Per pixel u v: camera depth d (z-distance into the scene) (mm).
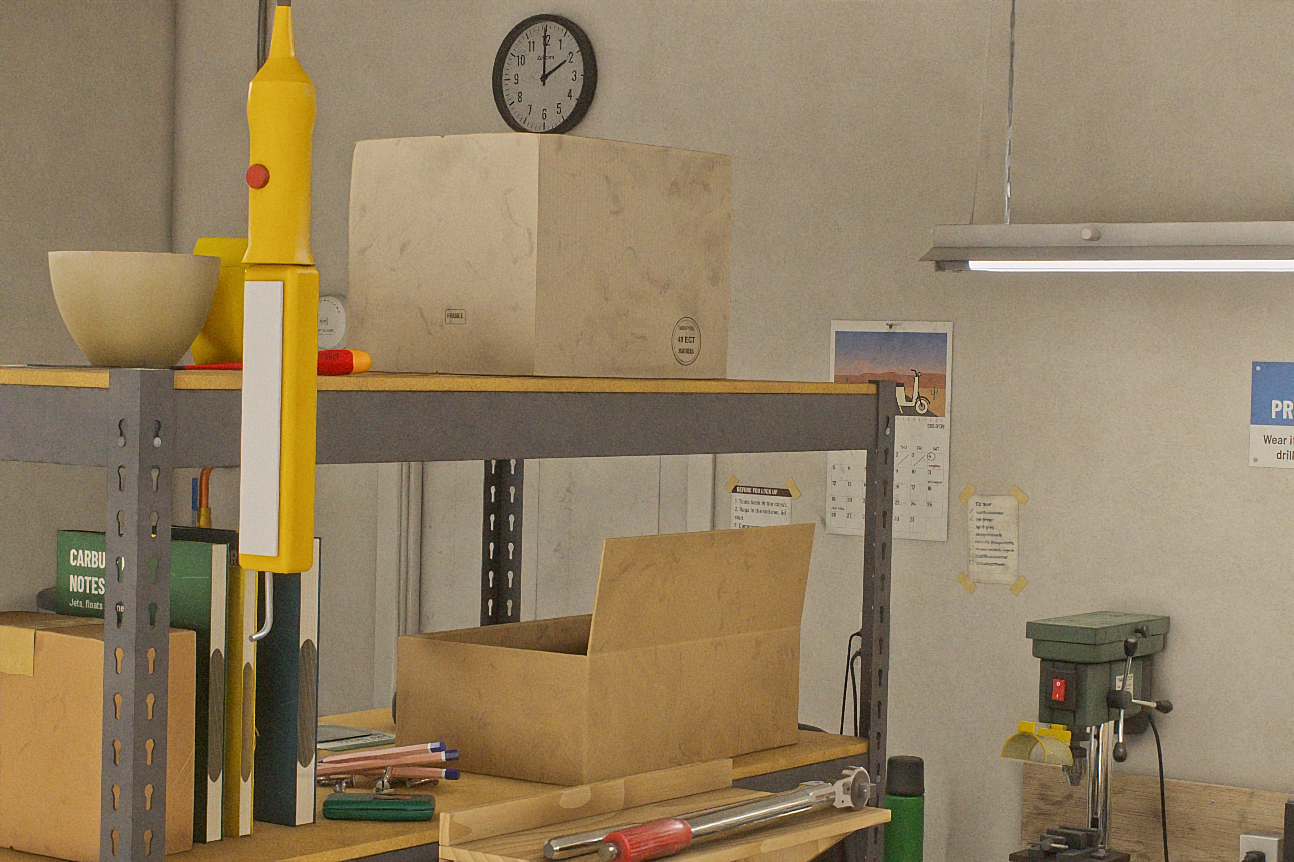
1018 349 4989
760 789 2923
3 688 2325
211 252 2868
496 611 3491
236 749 2405
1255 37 4700
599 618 2727
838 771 3057
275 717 2479
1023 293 4982
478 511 5855
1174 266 4237
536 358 2843
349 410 2353
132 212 6256
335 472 6047
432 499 5940
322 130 6064
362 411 2367
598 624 2727
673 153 3022
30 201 6002
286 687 2471
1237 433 4726
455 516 5896
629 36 5534
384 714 3250
